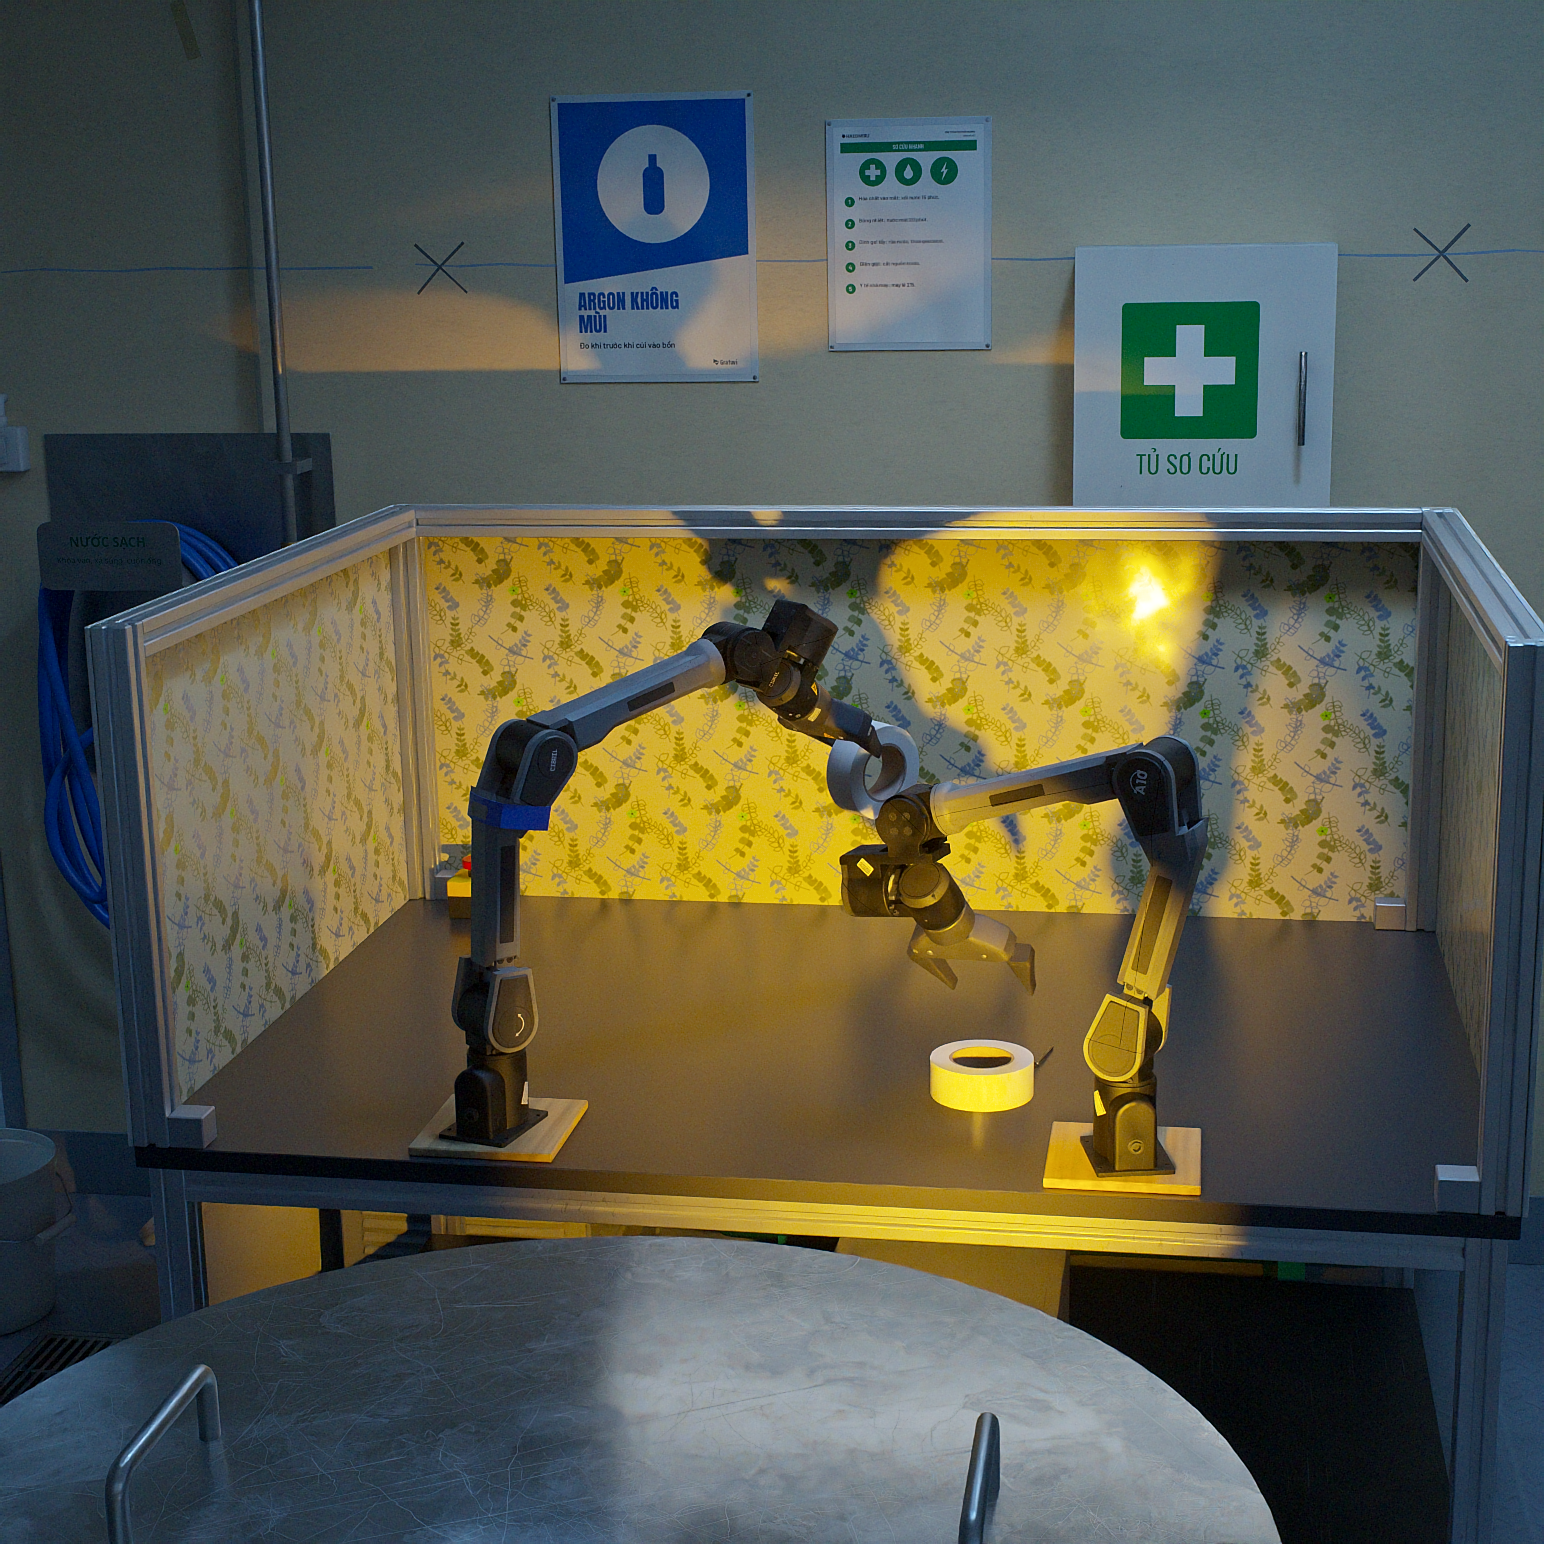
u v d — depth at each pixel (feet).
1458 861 9.835
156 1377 4.779
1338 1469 9.519
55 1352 12.359
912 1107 8.788
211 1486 4.325
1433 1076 8.988
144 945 8.380
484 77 12.470
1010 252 12.250
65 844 13.426
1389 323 12.036
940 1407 4.568
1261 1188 8.022
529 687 11.302
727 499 12.772
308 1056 9.434
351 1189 8.529
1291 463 11.849
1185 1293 11.050
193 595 8.752
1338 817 10.789
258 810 9.643
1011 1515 4.193
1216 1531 4.171
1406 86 11.771
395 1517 4.198
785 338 12.530
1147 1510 4.228
